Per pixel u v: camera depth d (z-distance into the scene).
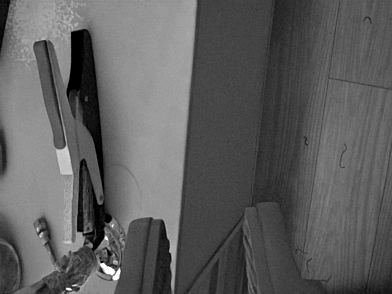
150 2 0.396
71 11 0.436
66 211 0.403
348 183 1.137
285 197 1.218
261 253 0.109
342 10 1.081
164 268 0.121
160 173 0.419
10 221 0.523
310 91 1.145
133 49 0.411
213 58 0.724
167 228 0.425
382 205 1.108
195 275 0.813
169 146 0.410
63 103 0.389
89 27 0.430
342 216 1.157
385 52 1.053
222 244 0.961
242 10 0.837
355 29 1.075
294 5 1.131
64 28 0.444
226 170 0.903
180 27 0.386
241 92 0.920
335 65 1.108
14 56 0.480
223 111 0.821
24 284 0.529
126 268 0.112
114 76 0.426
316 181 1.173
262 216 0.121
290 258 0.106
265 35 1.044
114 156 0.440
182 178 0.410
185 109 0.396
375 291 1.148
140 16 0.403
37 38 0.461
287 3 1.138
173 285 0.432
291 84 1.164
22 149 0.496
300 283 0.097
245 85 0.942
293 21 1.138
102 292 0.475
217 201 0.876
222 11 0.731
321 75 1.127
